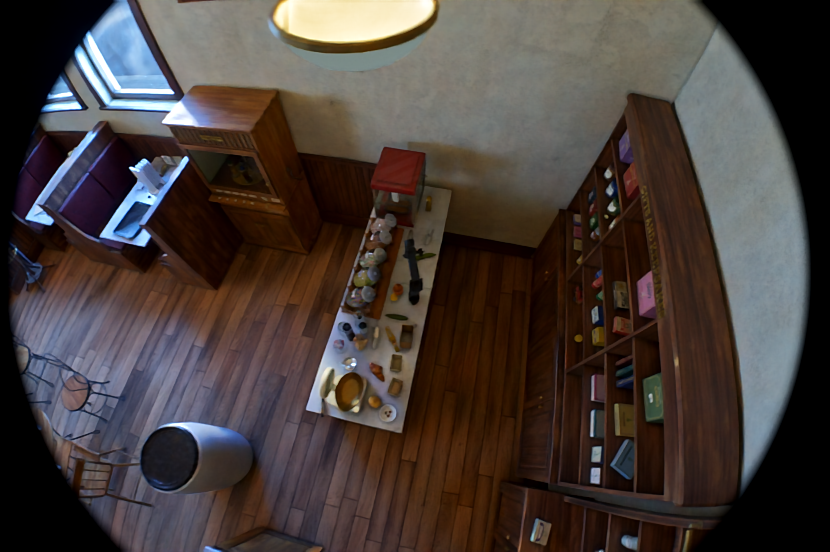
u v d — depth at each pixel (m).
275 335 3.440
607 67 1.925
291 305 3.593
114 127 3.327
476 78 2.205
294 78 2.479
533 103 2.268
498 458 2.918
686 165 1.712
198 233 3.219
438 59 2.145
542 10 1.745
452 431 3.027
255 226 3.562
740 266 1.300
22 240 3.582
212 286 3.590
